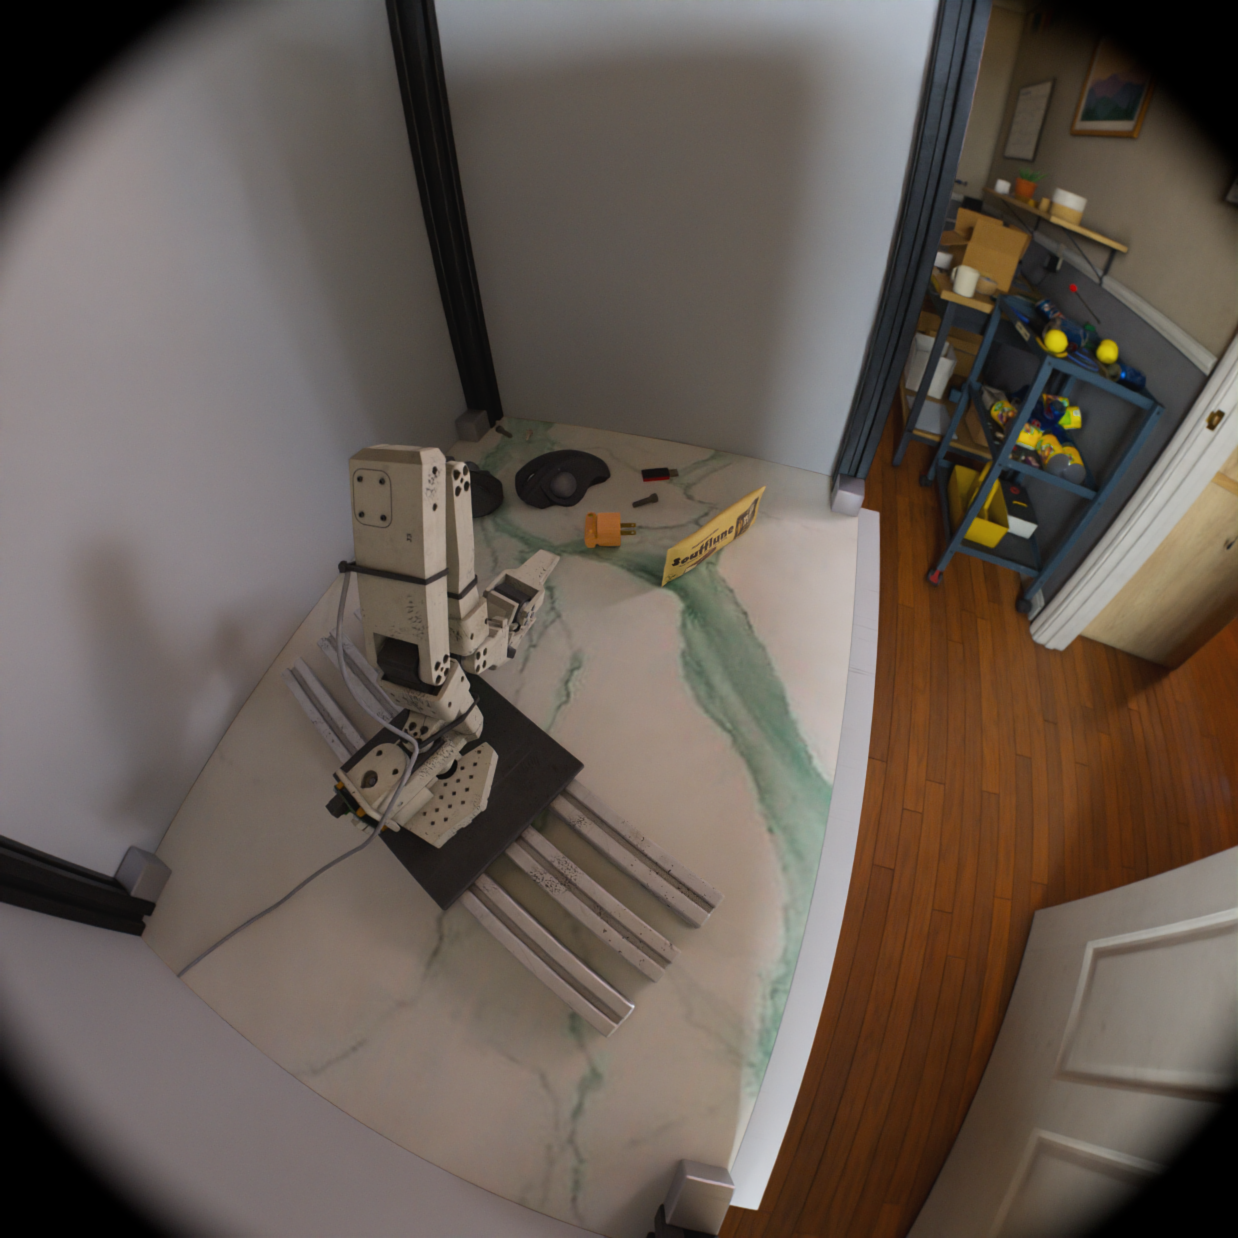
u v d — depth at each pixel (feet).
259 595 1.531
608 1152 0.816
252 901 1.151
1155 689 4.170
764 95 1.076
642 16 0.945
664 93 1.155
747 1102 0.878
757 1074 0.919
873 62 0.877
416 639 0.942
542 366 2.241
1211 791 3.341
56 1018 0.470
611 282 1.809
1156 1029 1.345
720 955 1.106
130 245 0.712
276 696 1.572
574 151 1.398
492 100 1.274
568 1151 0.817
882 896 3.340
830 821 1.307
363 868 1.238
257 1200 0.405
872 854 3.546
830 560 1.877
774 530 1.978
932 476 5.989
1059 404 4.001
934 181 1.049
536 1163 0.795
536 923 1.086
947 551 4.818
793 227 1.417
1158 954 1.628
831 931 1.128
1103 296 3.586
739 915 1.165
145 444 0.978
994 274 4.671
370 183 1.314
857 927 3.220
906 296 1.383
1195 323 2.248
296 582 1.690
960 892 3.273
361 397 1.730
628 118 1.256
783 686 1.560
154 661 1.162
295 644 1.706
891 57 0.844
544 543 1.962
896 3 0.705
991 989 2.771
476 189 1.594
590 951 1.123
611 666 1.623
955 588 5.134
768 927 1.141
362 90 1.059
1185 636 3.911
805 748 1.433
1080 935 2.366
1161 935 1.693
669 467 2.234
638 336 1.976
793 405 1.990
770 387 1.964
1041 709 4.175
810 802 1.335
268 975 1.029
